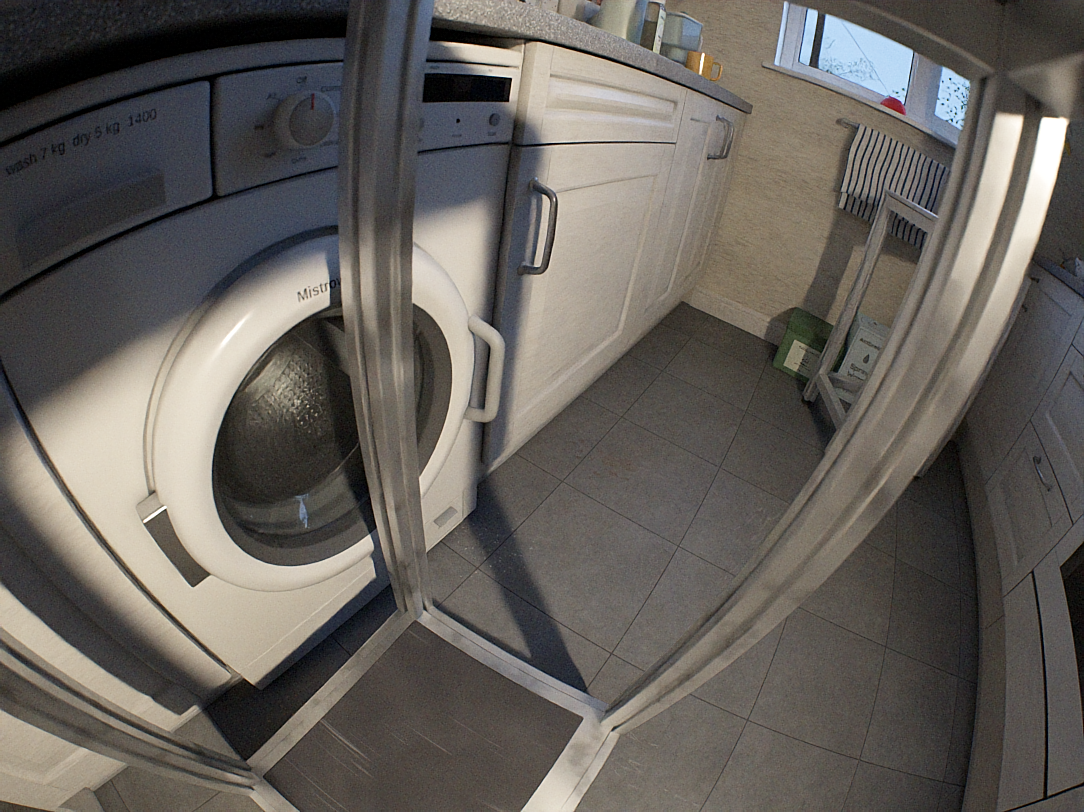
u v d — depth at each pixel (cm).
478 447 84.0
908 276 134.2
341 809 28.5
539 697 45.0
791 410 142.9
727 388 147.9
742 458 120.9
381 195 27.1
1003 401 101.8
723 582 88.0
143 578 30.8
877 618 78.3
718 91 103.1
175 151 22.1
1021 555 62.6
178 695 35.1
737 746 57.2
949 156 103.3
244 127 26.1
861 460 18.7
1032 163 8.5
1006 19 6.1
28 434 17.3
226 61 21.6
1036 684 33.0
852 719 58.0
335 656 64.4
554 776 43.2
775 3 114.3
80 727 11.6
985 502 99.2
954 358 14.5
